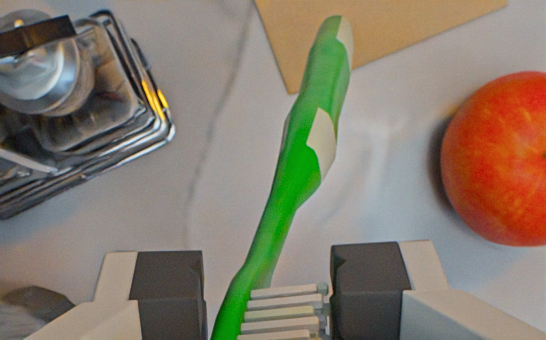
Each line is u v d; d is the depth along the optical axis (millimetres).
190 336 125
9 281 511
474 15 468
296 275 497
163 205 498
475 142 416
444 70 475
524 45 470
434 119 479
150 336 125
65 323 116
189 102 488
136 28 485
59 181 450
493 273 488
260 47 481
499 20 469
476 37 471
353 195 488
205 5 480
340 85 211
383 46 474
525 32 469
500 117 410
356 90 480
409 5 469
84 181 495
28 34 299
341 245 132
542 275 487
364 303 121
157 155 494
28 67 312
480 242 487
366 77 479
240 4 478
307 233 494
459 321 111
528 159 408
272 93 484
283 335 118
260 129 487
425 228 488
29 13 324
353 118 482
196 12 481
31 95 326
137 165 496
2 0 488
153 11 483
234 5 479
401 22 471
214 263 500
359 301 121
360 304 121
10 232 507
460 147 423
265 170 490
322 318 126
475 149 416
